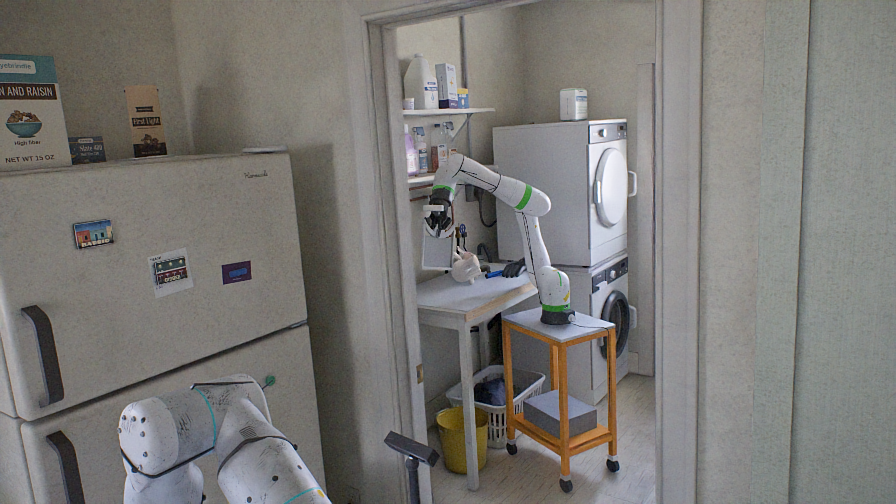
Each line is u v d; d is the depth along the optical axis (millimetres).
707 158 1355
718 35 1297
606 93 4114
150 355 1471
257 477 809
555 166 3710
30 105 1444
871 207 916
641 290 4212
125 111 2199
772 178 976
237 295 1656
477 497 3024
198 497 913
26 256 1248
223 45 2195
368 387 2104
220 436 871
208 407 868
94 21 2098
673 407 1491
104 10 2122
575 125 3592
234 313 1652
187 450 839
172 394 863
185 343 1542
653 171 4035
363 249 1968
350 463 2232
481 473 3230
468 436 3025
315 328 2202
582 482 3091
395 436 1252
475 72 3961
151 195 1449
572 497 2974
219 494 1648
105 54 2133
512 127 3823
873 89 888
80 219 1327
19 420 1320
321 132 2003
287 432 1823
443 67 3361
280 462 828
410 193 3507
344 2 1828
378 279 1964
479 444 3204
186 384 1551
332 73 1928
